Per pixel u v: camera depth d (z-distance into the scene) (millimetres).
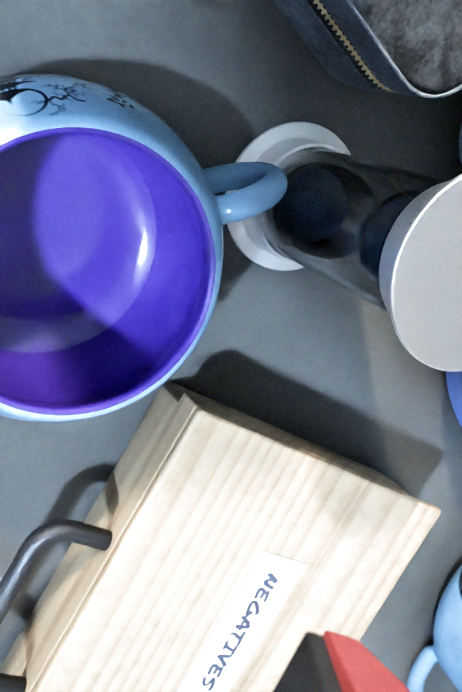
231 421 292
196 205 234
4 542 322
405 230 217
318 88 305
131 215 287
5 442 306
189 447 287
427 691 476
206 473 294
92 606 295
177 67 280
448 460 410
